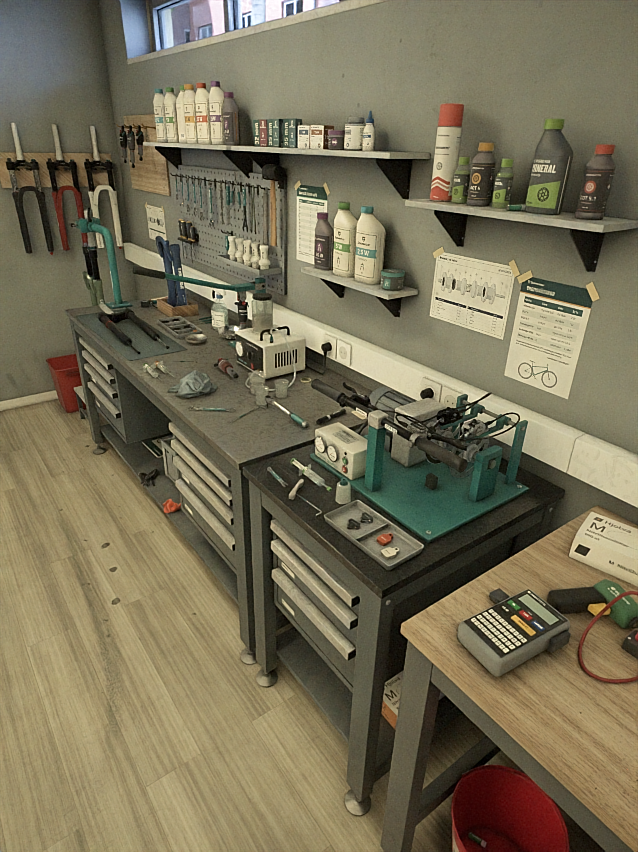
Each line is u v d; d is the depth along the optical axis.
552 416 1.566
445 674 1.042
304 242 2.309
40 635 2.193
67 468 3.295
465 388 1.749
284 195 2.319
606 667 1.036
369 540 1.344
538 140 1.397
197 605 2.349
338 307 2.236
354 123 1.757
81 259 3.895
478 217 1.596
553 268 1.451
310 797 1.674
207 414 1.950
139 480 3.196
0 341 3.794
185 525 2.576
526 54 1.368
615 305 1.347
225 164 2.668
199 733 1.845
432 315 1.835
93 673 2.043
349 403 1.510
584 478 1.473
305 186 2.208
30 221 3.626
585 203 1.231
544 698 0.975
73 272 3.897
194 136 2.613
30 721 1.872
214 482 1.944
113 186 3.746
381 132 1.813
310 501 1.492
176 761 1.761
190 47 2.654
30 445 3.529
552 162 1.271
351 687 1.530
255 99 2.334
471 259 1.652
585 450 1.450
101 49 3.495
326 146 1.910
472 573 1.626
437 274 1.772
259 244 2.479
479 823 1.598
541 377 1.562
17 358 3.898
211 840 1.567
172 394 2.096
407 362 1.946
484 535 1.382
